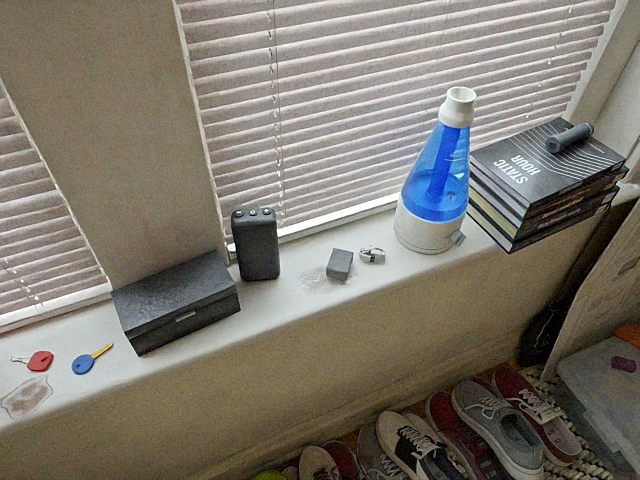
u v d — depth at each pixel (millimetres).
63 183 532
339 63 589
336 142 681
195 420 900
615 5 730
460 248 786
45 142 490
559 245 1046
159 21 454
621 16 728
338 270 722
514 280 1081
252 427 1044
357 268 754
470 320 1146
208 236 689
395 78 644
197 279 650
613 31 746
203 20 483
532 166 758
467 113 614
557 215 770
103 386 615
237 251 670
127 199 583
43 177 530
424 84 674
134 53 465
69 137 497
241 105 576
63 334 665
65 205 571
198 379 795
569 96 843
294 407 1065
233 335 668
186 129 549
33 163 514
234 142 607
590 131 791
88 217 578
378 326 947
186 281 647
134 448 876
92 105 484
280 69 562
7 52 419
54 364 634
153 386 751
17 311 659
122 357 642
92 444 800
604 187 795
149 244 651
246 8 493
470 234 809
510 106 790
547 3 665
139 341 621
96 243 612
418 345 1117
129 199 585
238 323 681
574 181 735
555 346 1248
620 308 1327
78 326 674
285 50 548
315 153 683
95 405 719
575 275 1238
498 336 1333
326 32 552
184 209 633
